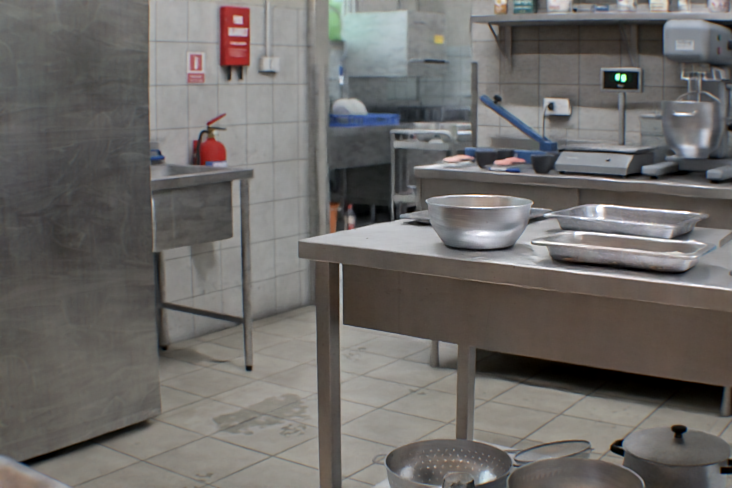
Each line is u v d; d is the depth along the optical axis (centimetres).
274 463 298.2
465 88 919.0
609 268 170.6
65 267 290.2
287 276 506.4
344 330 468.7
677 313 164.8
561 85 423.1
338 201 860.2
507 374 394.4
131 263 313.2
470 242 188.9
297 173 505.7
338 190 799.9
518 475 206.3
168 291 436.1
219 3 445.4
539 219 235.7
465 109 905.0
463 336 191.3
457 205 205.5
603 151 369.5
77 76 286.9
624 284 162.7
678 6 386.2
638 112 403.7
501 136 444.0
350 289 206.2
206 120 446.7
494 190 374.3
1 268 269.8
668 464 203.5
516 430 327.7
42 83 276.0
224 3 448.2
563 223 214.1
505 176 368.1
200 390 371.9
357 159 758.5
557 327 179.0
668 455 206.2
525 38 430.1
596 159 357.7
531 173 365.5
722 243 195.9
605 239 184.8
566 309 177.5
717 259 179.1
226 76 454.8
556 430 326.7
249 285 393.8
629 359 171.2
